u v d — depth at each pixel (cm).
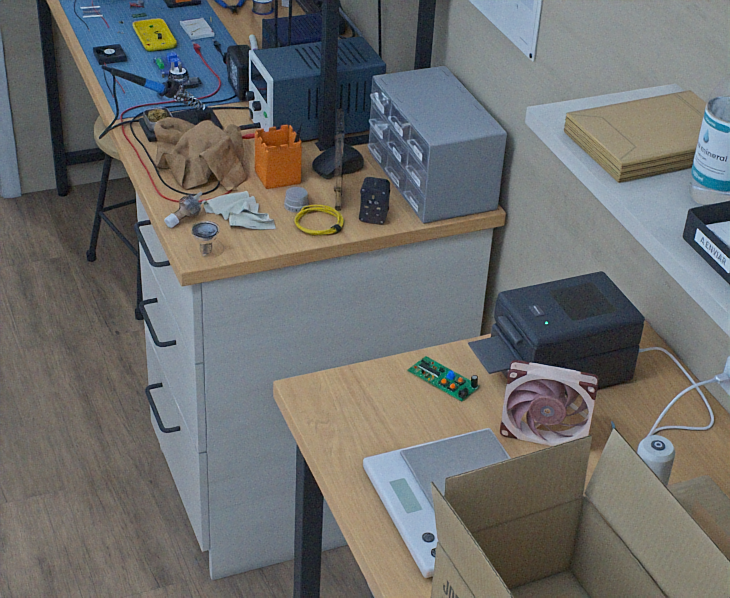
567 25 215.1
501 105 242.8
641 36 195.5
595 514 157.0
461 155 236.0
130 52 289.7
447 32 258.9
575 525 161.2
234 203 241.7
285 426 258.2
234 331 239.5
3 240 369.6
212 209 242.2
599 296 194.4
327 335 248.5
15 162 380.8
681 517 144.1
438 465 176.5
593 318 188.4
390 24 285.4
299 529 207.0
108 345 335.4
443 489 173.0
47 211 382.2
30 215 380.1
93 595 271.4
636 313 189.8
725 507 162.8
